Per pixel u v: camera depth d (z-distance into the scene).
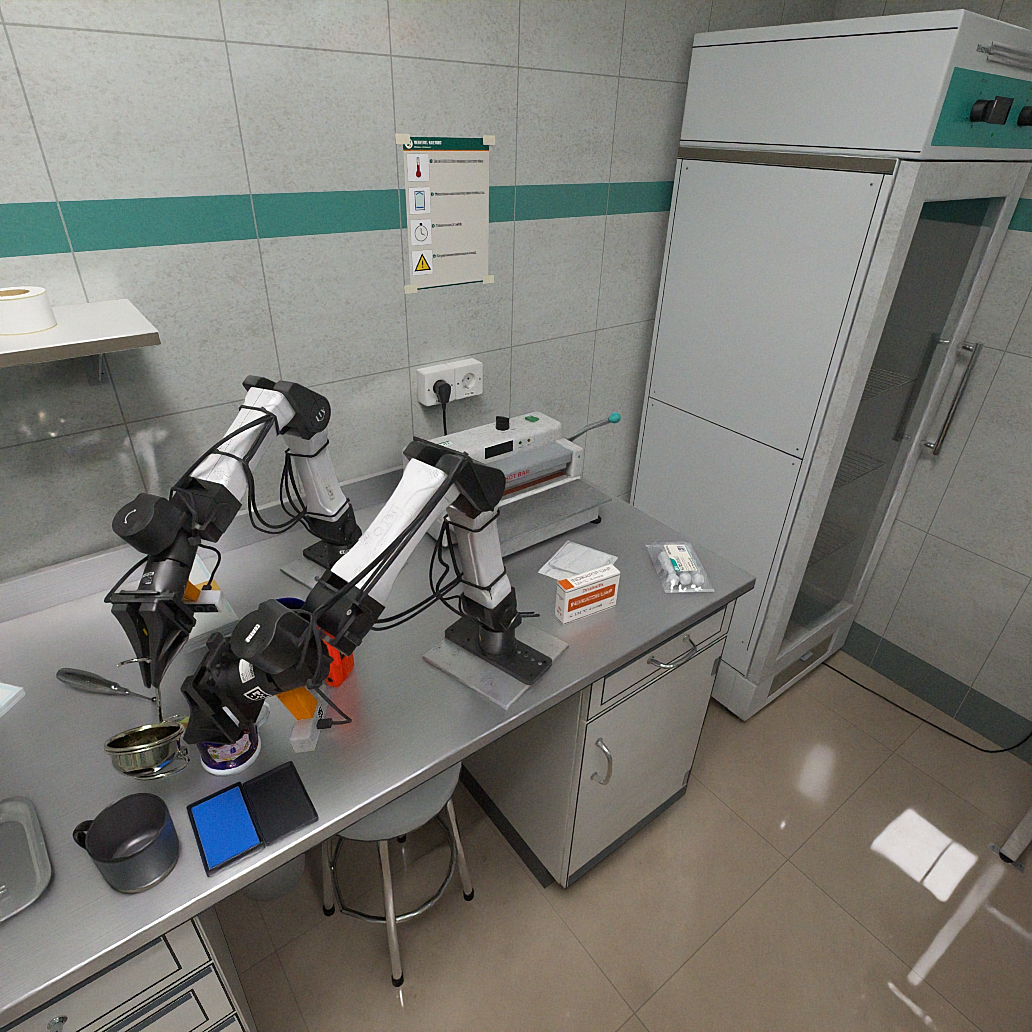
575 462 1.553
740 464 1.813
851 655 2.434
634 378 2.011
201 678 0.742
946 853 1.770
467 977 1.482
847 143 1.349
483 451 1.458
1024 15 1.526
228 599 1.260
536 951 1.534
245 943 1.530
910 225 1.339
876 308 1.406
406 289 1.413
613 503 1.623
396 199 1.315
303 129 1.157
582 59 1.430
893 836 1.810
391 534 0.792
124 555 1.265
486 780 1.754
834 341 1.497
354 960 1.506
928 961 1.533
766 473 1.753
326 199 1.233
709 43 1.521
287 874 1.587
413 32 1.197
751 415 1.737
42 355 0.871
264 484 1.411
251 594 1.275
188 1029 0.918
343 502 1.243
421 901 1.626
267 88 1.096
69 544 1.221
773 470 1.733
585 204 1.608
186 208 1.101
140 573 1.300
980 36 1.199
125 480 1.232
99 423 1.163
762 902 1.645
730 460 1.837
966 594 2.034
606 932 1.575
